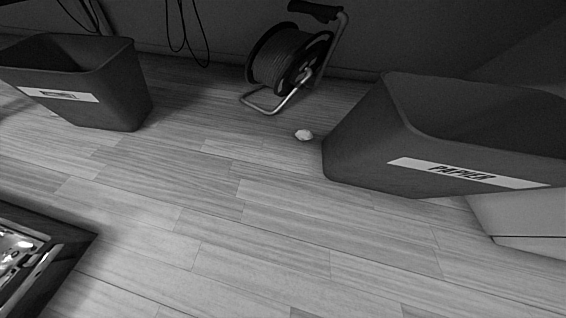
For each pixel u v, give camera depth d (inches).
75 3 34.55
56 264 13.30
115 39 20.34
